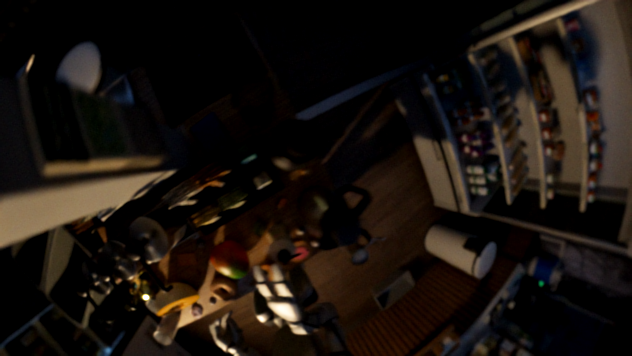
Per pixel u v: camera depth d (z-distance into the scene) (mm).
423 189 1809
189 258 509
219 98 505
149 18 1058
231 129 524
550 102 721
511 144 976
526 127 1019
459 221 2016
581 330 1010
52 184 81
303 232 566
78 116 113
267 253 575
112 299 909
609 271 533
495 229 1683
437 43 1769
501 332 1123
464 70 1172
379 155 1652
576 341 967
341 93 1526
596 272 654
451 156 1299
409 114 1519
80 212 155
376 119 1621
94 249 468
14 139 51
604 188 522
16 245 297
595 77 416
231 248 486
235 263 474
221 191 482
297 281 886
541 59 643
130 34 1029
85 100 126
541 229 766
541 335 1492
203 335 1371
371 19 1548
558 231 655
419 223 1832
